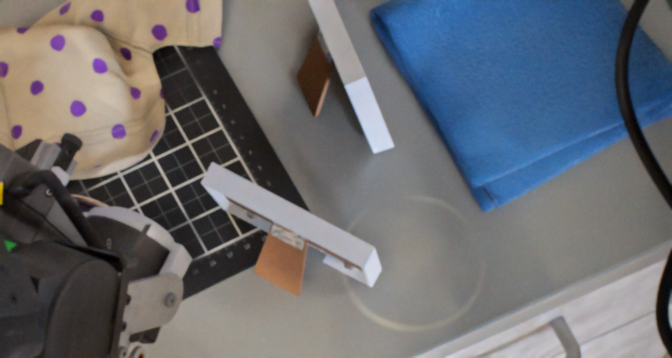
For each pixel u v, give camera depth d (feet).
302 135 4.404
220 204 4.226
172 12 4.443
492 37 4.466
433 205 4.336
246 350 4.201
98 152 4.361
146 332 3.514
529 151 4.348
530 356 4.796
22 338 3.032
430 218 4.323
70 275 3.140
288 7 4.535
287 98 4.441
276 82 4.457
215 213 4.315
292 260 4.137
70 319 3.157
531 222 4.320
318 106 4.382
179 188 4.339
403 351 4.200
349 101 4.438
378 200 4.341
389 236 4.306
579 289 4.289
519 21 4.482
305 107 4.432
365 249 3.878
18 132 4.351
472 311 4.236
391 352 4.199
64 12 4.412
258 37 4.504
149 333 3.518
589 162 4.378
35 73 4.355
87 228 3.298
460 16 4.472
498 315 4.233
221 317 4.231
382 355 4.196
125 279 3.250
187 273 4.259
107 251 3.285
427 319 4.229
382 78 4.462
